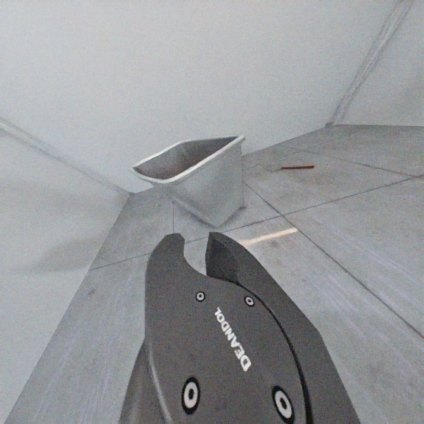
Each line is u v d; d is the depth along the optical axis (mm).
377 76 474
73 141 493
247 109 528
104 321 280
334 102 583
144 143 559
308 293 212
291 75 460
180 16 310
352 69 485
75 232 441
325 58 439
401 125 481
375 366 147
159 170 358
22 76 337
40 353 268
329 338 172
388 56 433
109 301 313
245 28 347
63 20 284
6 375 227
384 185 317
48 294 318
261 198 420
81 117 436
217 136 255
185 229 422
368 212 280
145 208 625
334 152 486
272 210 368
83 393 206
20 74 333
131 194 795
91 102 409
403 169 334
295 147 616
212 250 114
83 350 251
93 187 606
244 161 677
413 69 404
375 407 131
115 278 360
